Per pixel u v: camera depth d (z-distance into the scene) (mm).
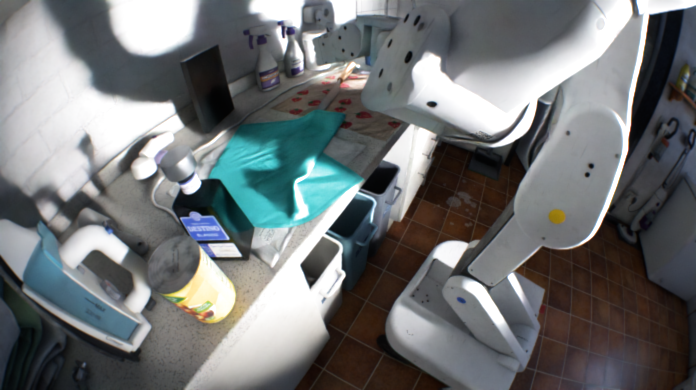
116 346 180
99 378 168
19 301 106
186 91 605
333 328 1084
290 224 383
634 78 154
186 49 538
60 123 287
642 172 1105
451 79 151
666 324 666
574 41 80
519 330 706
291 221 387
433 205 1618
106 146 434
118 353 177
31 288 81
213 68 544
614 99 186
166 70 515
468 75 142
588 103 202
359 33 402
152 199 414
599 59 182
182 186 241
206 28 558
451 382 657
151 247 344
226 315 278
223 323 271
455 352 672
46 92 221
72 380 140
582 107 209
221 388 325
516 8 88
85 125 357
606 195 230
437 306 942
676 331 563
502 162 1938
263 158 502
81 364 164
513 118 171
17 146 179
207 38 579
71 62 255
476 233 1451
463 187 1736
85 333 138
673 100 625
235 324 273
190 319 269
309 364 817
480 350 666
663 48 530
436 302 955
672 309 714
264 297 313
